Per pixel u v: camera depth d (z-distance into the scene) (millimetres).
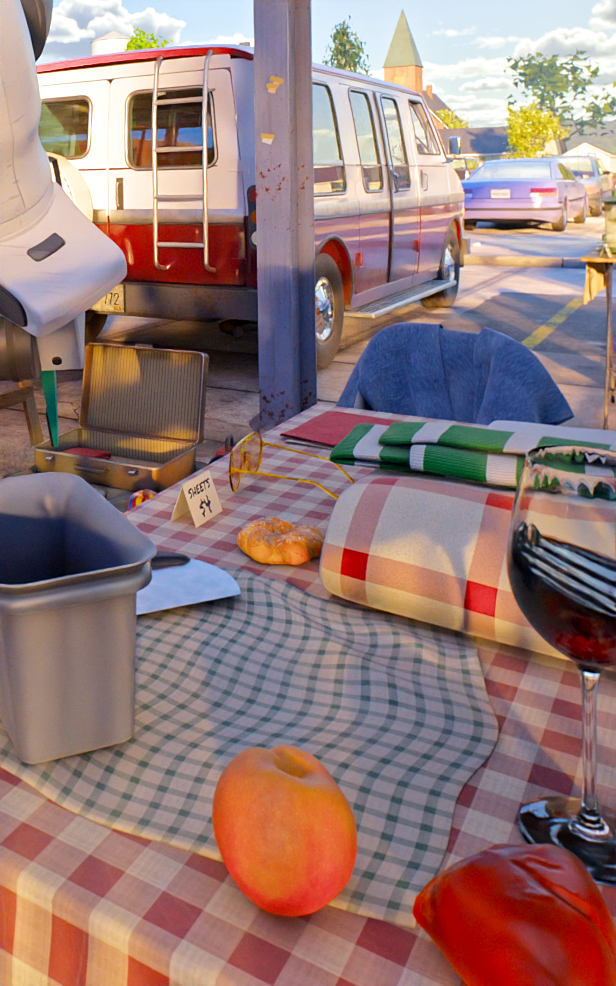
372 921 512
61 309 467
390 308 6184
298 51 3894
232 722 701
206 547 1036
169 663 788
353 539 876
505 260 11690
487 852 492
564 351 6035
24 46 451
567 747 663
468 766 642
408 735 680
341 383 5232
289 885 492
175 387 3850
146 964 499
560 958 435
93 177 5515
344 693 736
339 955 490
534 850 494
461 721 694
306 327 3921
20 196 481
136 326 7454
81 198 5394
